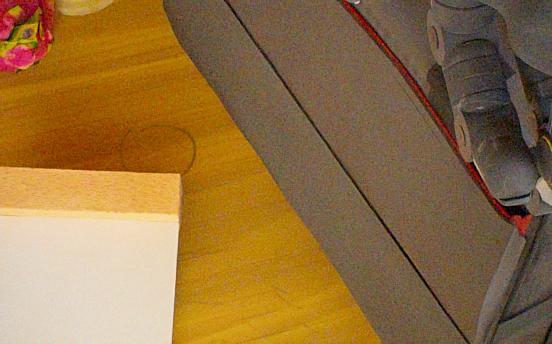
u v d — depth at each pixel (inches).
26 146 46.93
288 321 44.35
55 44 48.72
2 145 46.93
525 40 22.08
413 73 34.24
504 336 37.24
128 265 44.16
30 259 44.18
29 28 44.49
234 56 44.23
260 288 44.83
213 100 47.86
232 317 44.38
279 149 44.04
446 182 34.66
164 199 44.01
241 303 44.59
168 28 49.11
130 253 44.30
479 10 24.97
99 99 47.79
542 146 24.59
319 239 44.11
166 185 44.12
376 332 43.28
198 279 44.93
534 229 33.37
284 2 38.49
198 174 46.59
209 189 46.36
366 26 35.19
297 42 38.84
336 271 45.14
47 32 46.11
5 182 44.08
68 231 44.52
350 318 44.44
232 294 44.72
